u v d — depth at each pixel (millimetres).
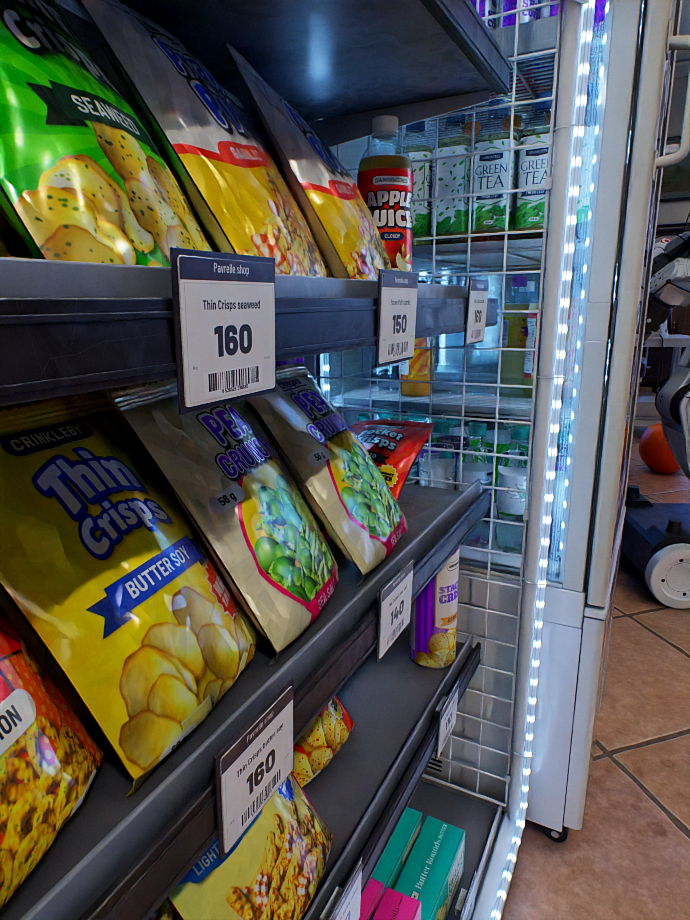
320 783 664
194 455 458
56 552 340
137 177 312
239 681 439
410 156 919
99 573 352
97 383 235
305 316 366
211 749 349
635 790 1147
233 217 386
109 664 339
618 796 1133
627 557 2181
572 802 985
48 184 268
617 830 1061
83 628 335
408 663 882
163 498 439
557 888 958
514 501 967
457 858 853
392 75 672
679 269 1628
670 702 1395
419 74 670
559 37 699
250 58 619
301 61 629
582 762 960
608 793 1141
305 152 517
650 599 1874
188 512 456
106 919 269
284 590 469
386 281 454
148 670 351
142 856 291
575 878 974
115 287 253
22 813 277
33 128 269
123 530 379
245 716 378
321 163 530
